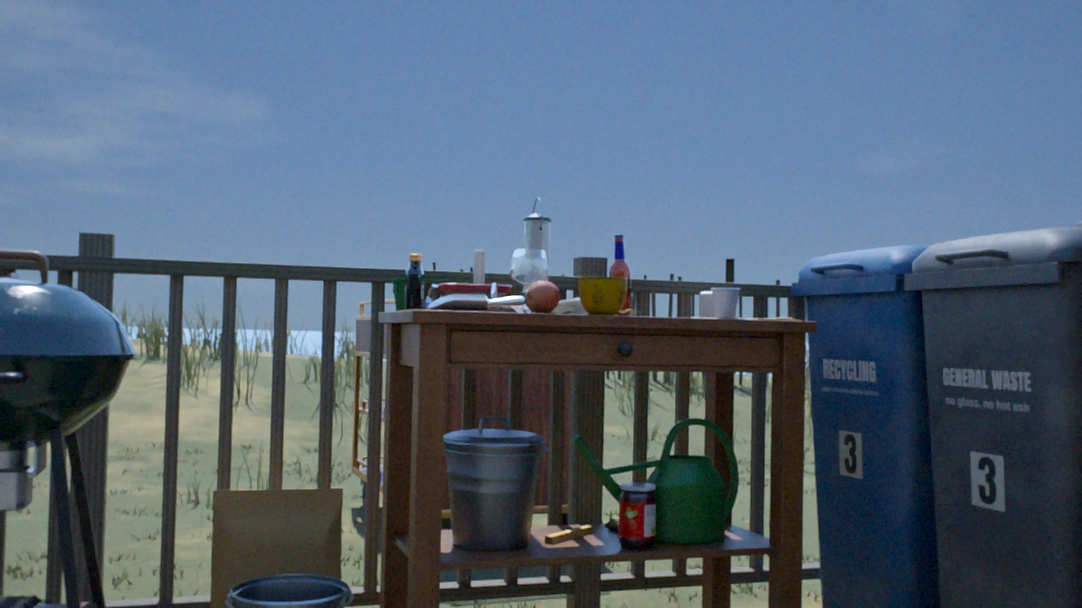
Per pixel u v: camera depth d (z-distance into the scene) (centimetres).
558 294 235.2
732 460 261.6
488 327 229.1
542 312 234.6
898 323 257.7
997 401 225.0
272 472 258.0
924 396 257.5
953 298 237.7
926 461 258.2
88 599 242.3
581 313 249.7
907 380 257.0
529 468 241.1
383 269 265.2
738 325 243.8
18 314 186.7
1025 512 217.9
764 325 245.9
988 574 228.5
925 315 247.3
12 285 192.9
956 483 237.8
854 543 275.4
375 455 266.0
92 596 221.9
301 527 242.7
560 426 281.7
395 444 255.2
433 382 222.9
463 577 272.4
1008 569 222.8
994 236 229.4
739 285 296.6
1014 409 220.3
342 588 225.5
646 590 327.2
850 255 277.0
